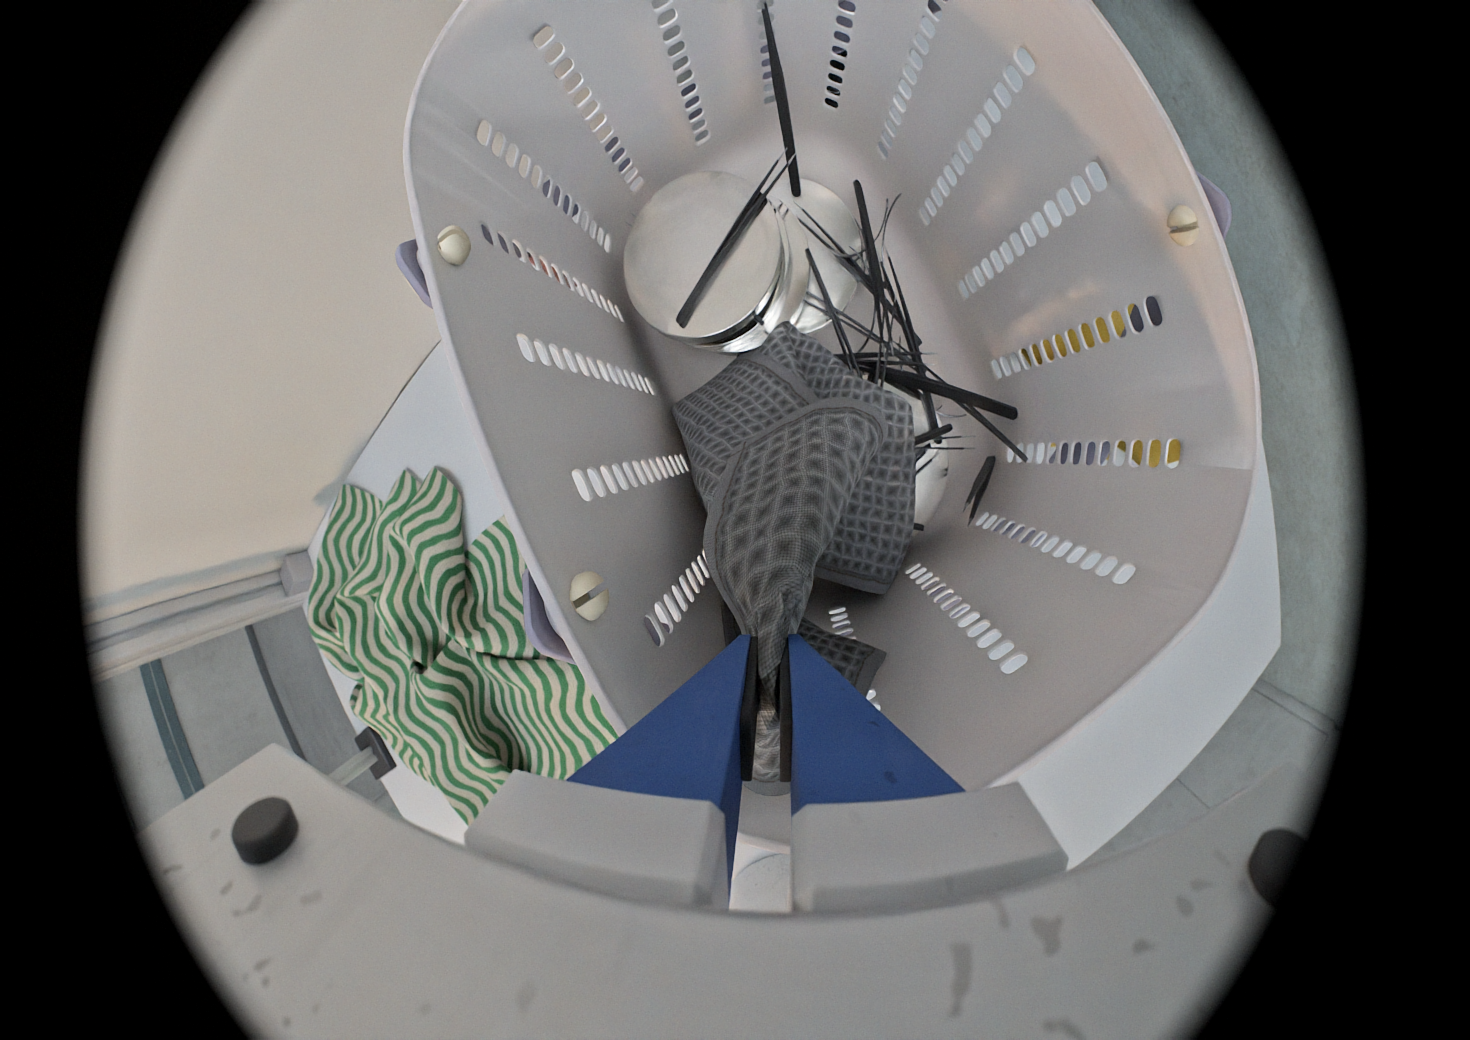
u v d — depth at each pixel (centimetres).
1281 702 49.3
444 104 10.2
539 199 16.9
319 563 32.3
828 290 24.6
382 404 32.5
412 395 33.1
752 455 13.8
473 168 12.5
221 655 142.0
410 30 10.5
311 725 165.8
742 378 21.4
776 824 10.5
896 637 18.2
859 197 23.0
